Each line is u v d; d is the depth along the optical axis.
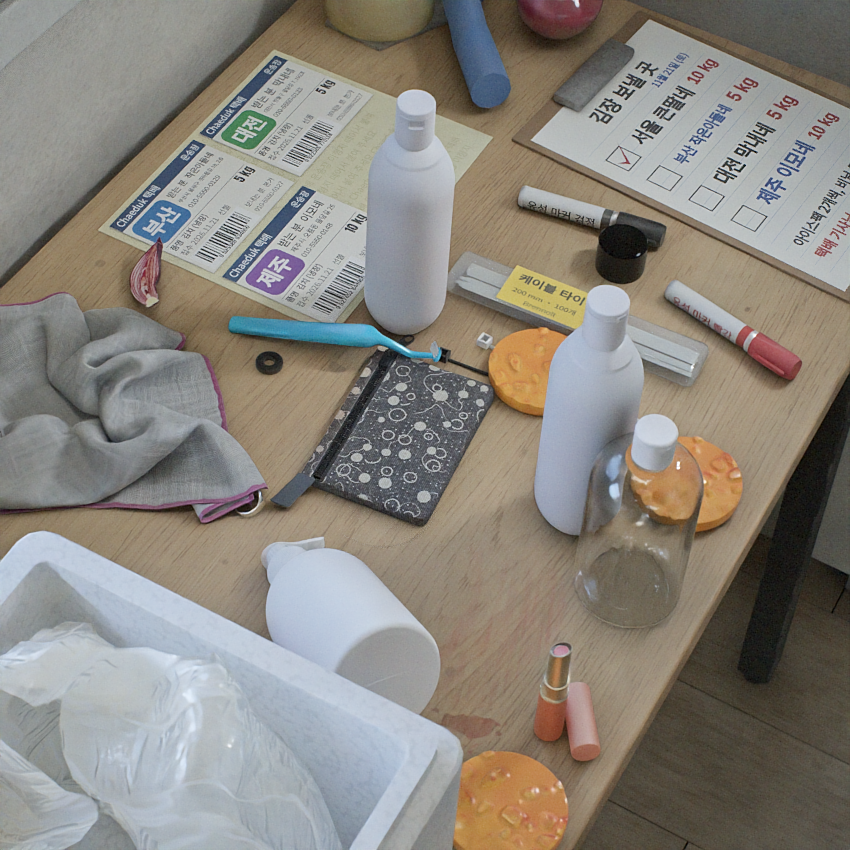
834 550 2.244
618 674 1.301
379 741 1.010
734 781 2.128
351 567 1.248
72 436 1.399
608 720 1.277
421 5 1.725
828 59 1.837
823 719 2.187
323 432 1.430
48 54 1.483
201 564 1.345
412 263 1.434
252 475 1.379
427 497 1.380
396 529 1.374
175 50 1.656
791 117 1.694
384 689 1.205
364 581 1.233
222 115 1.660
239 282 1.527
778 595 2.095
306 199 1.594
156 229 1.562
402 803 0.975
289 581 1.250
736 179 1.636
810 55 1.845
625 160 1.644
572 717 1.256
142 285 1.507
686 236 1.590
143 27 1.594
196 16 1.665
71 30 1.499
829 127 1.688
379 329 1.503
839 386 1.505
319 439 1.426
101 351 1.417
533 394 1.450
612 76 1.713
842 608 2.291
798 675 2.225
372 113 1.673
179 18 1.641
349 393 1.457
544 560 1.362
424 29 1.751
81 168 1.593
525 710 1.279
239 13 1.732
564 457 1.313
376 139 1.650
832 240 1.591
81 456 1.392
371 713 1.009
